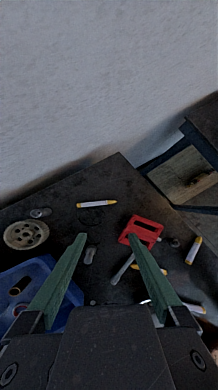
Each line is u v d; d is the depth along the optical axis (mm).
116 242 305
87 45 114
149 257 99
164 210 321
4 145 170
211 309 322
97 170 308
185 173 1105
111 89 174
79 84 144
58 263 88
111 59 137
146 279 82
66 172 379
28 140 184
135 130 349
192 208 790
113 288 299
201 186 1115
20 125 155
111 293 298
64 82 134
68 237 294
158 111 312
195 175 1114
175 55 176
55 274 78
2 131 150
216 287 326
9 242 257
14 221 284
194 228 1285
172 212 323
